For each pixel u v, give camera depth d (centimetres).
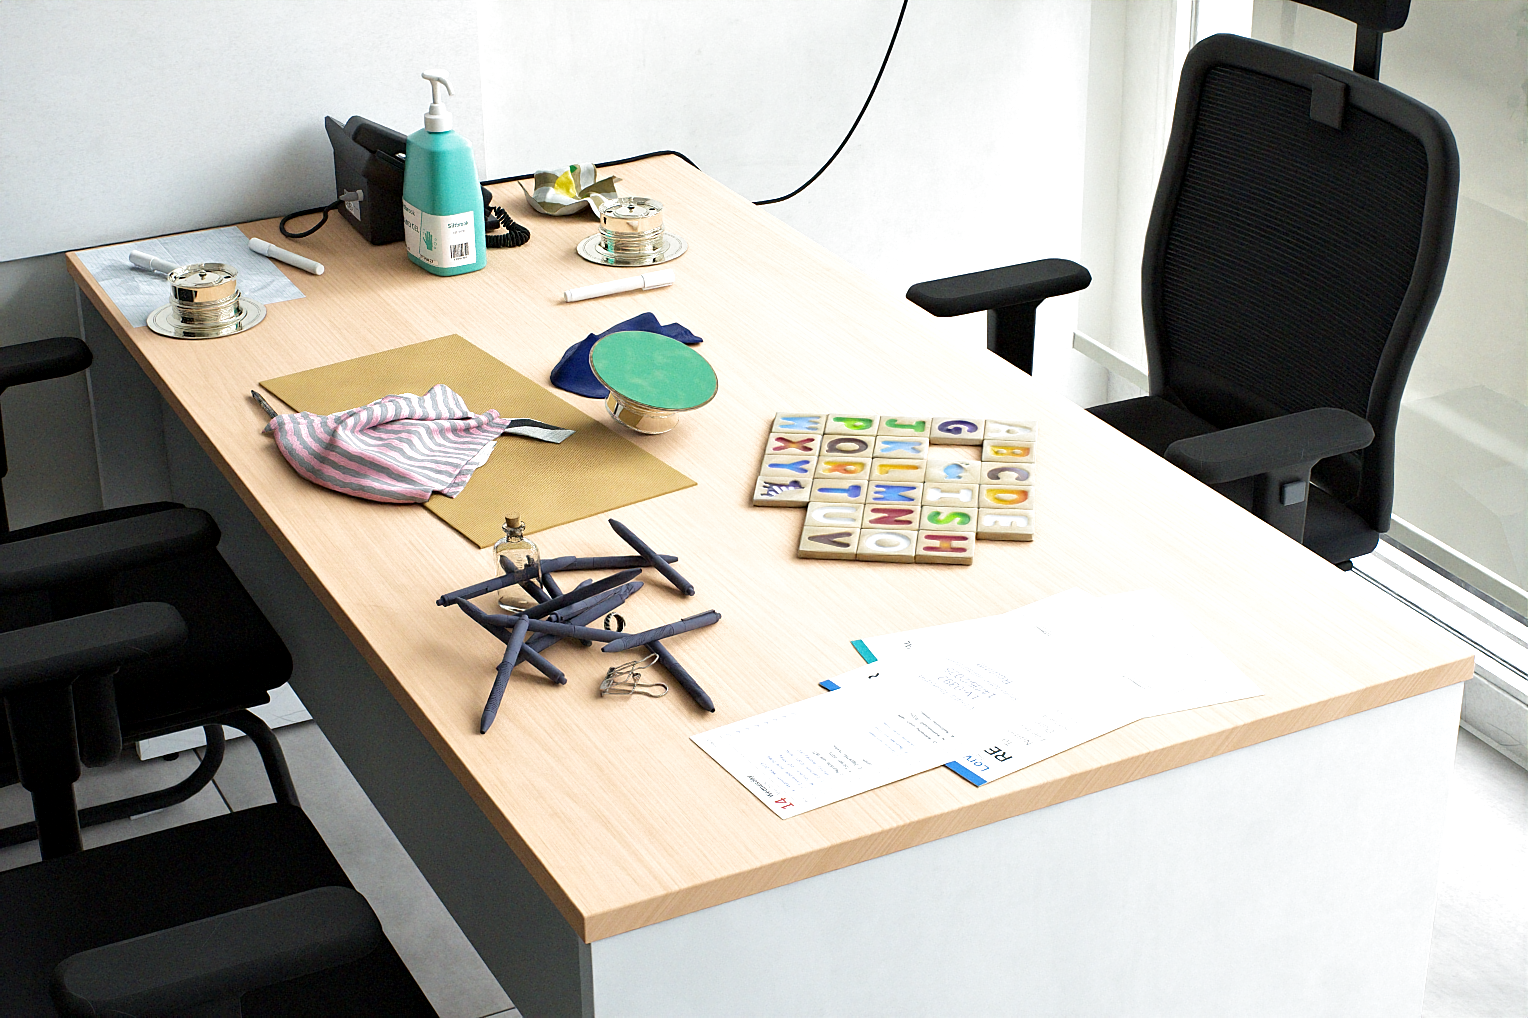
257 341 290.2
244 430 267.2
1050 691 215.3
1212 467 279.0
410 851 262.1
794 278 307.5
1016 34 387.0
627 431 266.1
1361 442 287.0
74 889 239.6
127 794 342.3
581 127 358.9
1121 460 258.5
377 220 317.7
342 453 253.2
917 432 263.2
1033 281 331.8
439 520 246.9
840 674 218.6
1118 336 393.7
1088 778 204.5
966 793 200.9
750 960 195.6
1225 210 327.8
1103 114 384.8
